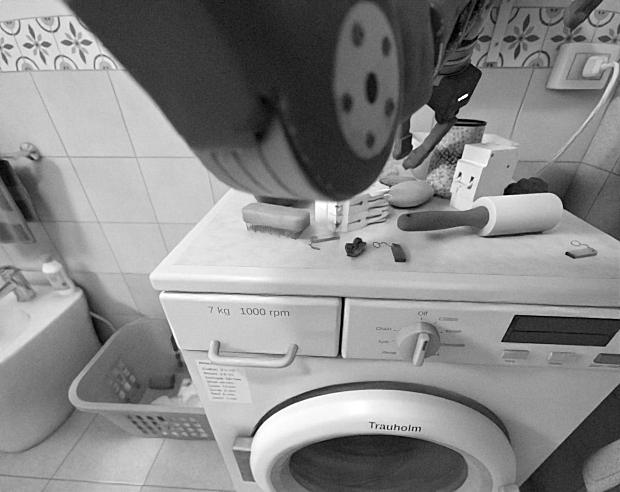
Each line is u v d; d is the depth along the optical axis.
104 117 0.769
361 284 0.317
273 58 0.088
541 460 0.515
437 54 0.188
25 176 0.876
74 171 0.858
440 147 0.490
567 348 0.347
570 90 0.672
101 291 1.122
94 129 0.788
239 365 0.351
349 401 0.404
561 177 0.781
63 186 0.887
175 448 0.998
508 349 0.354
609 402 0.662
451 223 0.375
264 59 0.087
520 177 0.788
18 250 1.035
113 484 0.911
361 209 0.406
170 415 0.877
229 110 0.101
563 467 0.784
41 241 1.007
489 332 0.340
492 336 0.344
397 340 0.344
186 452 0.987
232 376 0.431
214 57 0.086
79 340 1.090
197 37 0.083
